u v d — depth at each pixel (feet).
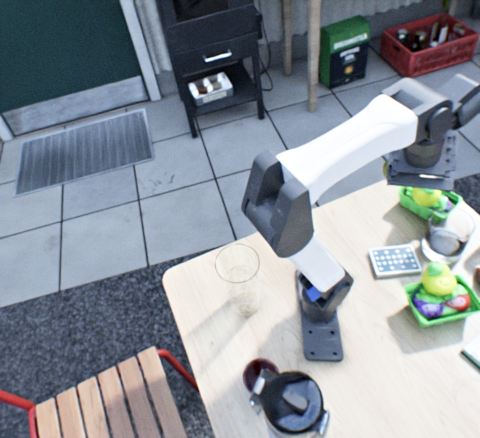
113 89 8.752
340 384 2.546
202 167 7.460
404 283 2.909
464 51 7.994
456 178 6.366
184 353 5.251
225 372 2.706
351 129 1.897
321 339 2.709
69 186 7.707
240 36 6.786
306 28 8.810
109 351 5.433
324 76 8.289
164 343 5.382
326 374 2.597
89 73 8.417
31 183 7.927
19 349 5.664
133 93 8.908
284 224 1.801
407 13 8.998
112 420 3.483
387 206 3.365
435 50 7.812
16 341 5.753
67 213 7.248
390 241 3.148
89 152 8.277
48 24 7.634
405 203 3.279
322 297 2.670
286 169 1.863
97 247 6.629
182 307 3.067
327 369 2.616
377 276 2.967
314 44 7.002
